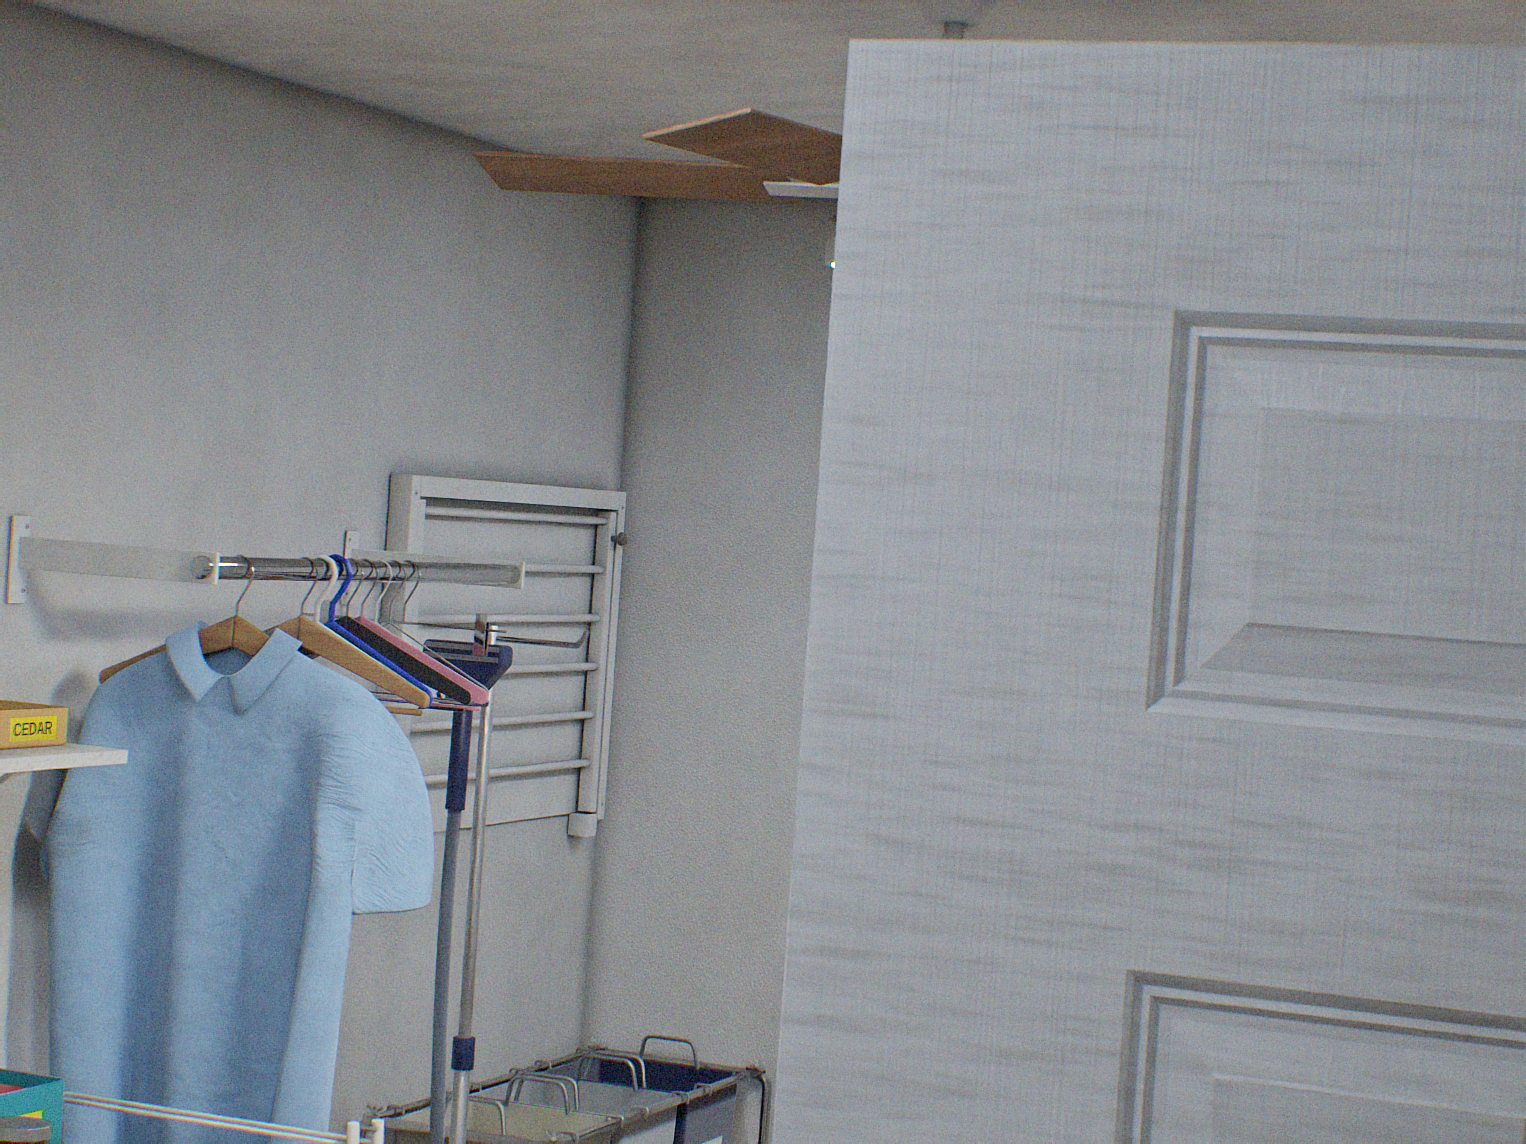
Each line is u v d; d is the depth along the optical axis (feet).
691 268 19.888
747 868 19.706
